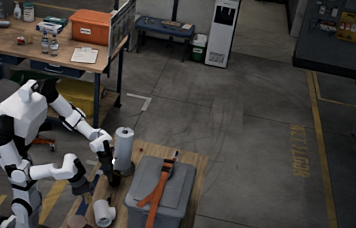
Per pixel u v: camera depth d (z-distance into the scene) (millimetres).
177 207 2251
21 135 2233
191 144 4500
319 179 4272
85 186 2292
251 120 5055
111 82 5382
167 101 5170
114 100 4679
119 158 2703
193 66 6067
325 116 5368
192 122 4855
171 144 4455
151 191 2322
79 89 4325
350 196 4104
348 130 5154
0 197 3505
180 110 5036
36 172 2197
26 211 2588
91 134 2527
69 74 3935
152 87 5409
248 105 5343
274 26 7978
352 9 5944
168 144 4449
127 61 5933
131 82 5448
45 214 3424
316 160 4543
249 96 5542
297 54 6442
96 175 2704
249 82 5878
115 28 3764
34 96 2322
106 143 2440
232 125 4909
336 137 4983
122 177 2735
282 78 6127
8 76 4615
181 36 5906
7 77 4610
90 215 2426
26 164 2226
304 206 3906
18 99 2257
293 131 4970
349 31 6103
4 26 4289
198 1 6109
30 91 2186
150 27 5927
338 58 6349
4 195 3531
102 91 4685
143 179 2395
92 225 2366
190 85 5583
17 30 4282
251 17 8233
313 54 6393
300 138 4865
